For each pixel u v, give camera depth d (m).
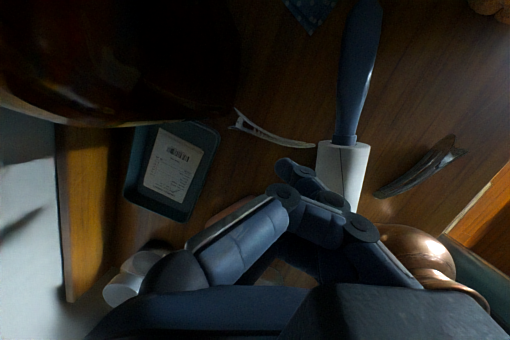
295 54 0.172
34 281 0.190
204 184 0.229
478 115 0.179
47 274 0.202
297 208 0.059
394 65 0.169
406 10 0.155
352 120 0.158
